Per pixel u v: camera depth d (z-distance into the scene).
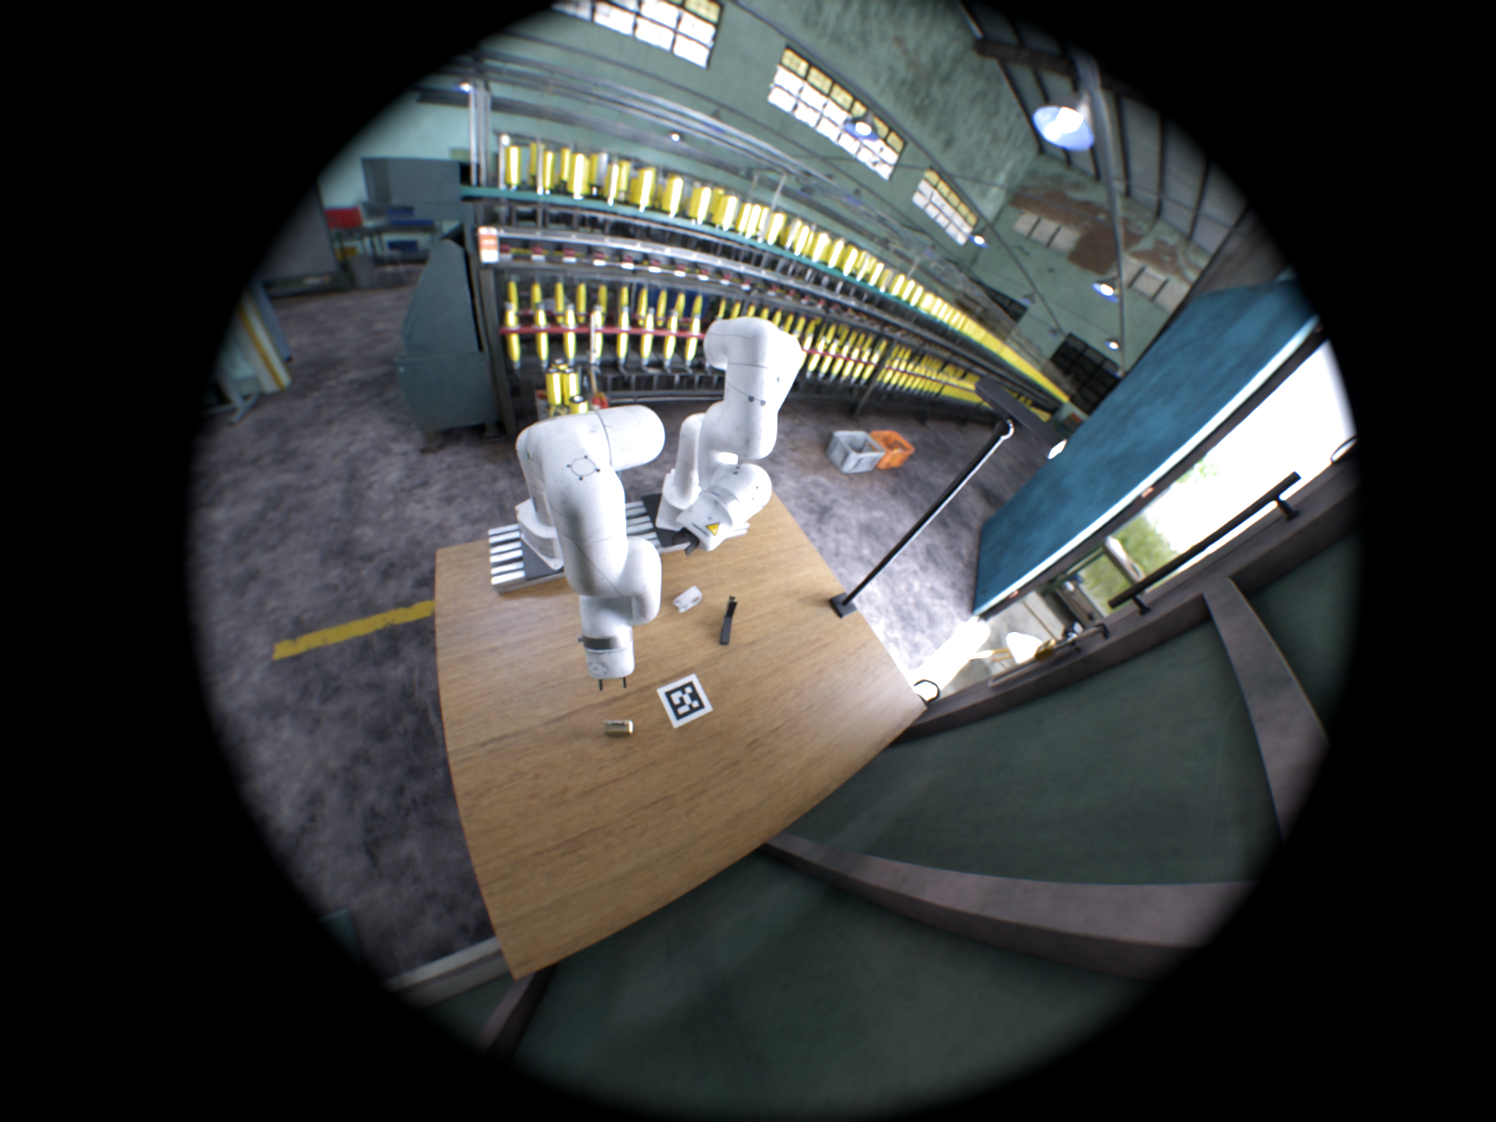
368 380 1.726
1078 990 0.113
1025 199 8.819
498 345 1.421
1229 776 0.162
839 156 6.362
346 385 1.613
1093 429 2.020
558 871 0.344
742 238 1.626
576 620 0.603
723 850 0.440
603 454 0.347
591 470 0.291
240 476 0.922
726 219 1.482
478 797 0.362
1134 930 0.106
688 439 0.612
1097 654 0.521
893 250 3.027
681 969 0.366
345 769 0.655
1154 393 1.440
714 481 0.510
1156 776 0.234
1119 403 1.806
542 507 0.530
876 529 2.552
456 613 0.513
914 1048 0.134
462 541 1.361
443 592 0.524
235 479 0.899
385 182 0.606
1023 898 0.193
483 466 1.675
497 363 1.488
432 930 0.513
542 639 0.555
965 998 0.158
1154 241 6.266
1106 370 9.183
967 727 0.783
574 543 0.314
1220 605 0.298
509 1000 0.299
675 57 3.412
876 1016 0.180
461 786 0.360
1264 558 0.276
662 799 0.464
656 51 3.211
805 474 2.702
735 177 5.999
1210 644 0.312
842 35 3.752
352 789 0.634
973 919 0.212
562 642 0.567
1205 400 1.007
